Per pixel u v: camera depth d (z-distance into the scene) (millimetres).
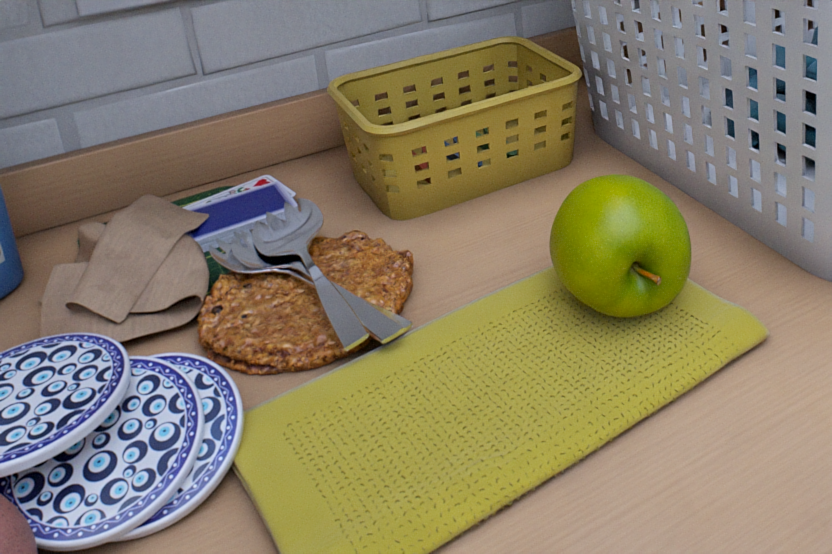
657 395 501
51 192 726
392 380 519
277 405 504
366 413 495
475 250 667
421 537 417
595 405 492
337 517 429
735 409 496
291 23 820
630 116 777
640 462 463
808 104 740
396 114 824
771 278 613
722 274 620
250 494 451
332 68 851
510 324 564
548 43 961
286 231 660
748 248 650
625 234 522
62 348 490
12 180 709
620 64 765
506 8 945
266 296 603
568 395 501
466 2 913
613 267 520
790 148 594
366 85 804
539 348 542
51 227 733
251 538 431
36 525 422
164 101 776
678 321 559
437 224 706
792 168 599
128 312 585
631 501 440
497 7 939
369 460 463
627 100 773
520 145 753
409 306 604
